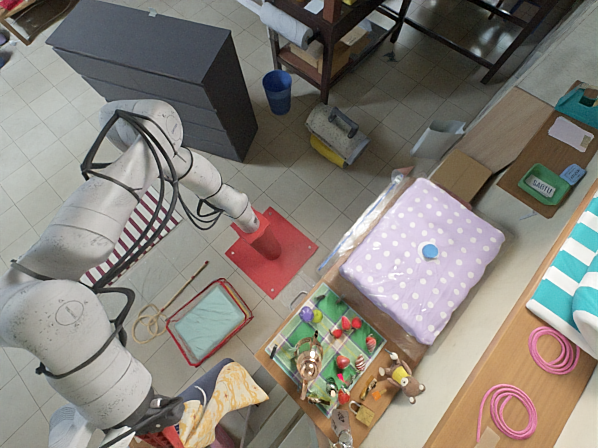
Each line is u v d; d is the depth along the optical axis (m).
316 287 0.924
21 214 1.927
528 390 0.411
